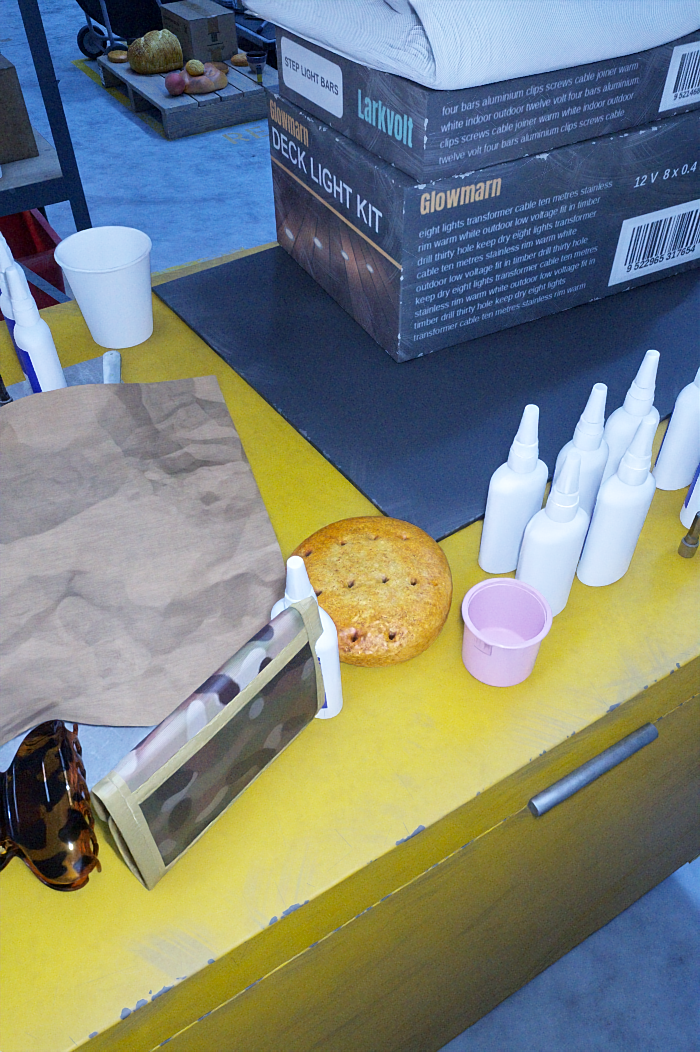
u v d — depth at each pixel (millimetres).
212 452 624
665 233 748
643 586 527
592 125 638
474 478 594
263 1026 487
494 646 447
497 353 704
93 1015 360
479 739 452
